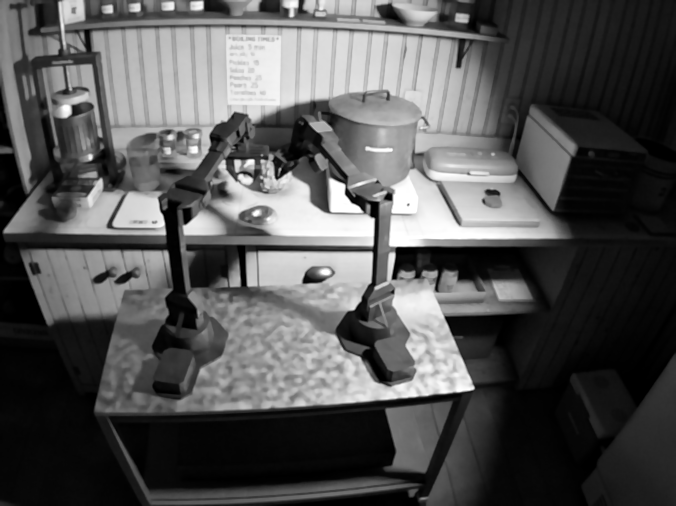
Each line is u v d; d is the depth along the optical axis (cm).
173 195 112.8
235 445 153.3
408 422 178.1
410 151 163.7
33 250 150.2
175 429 166.2
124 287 162.9
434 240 159.4
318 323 144.6
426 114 201.2
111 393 116.2
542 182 182.6
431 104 198.8
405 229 160.9
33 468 162.2
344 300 153.8
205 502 146.0
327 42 180.2
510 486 179.2
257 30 174.8
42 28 147.1
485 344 219.5
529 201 184.2
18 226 144.5
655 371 216.1
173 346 126.2
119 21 151.0
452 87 195.2
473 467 186.3
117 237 146.7
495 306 190.5
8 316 215.9
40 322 211.5
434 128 205.2
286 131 197.8
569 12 179.4
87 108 161.1
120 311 140.5
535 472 184.6
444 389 127.6
